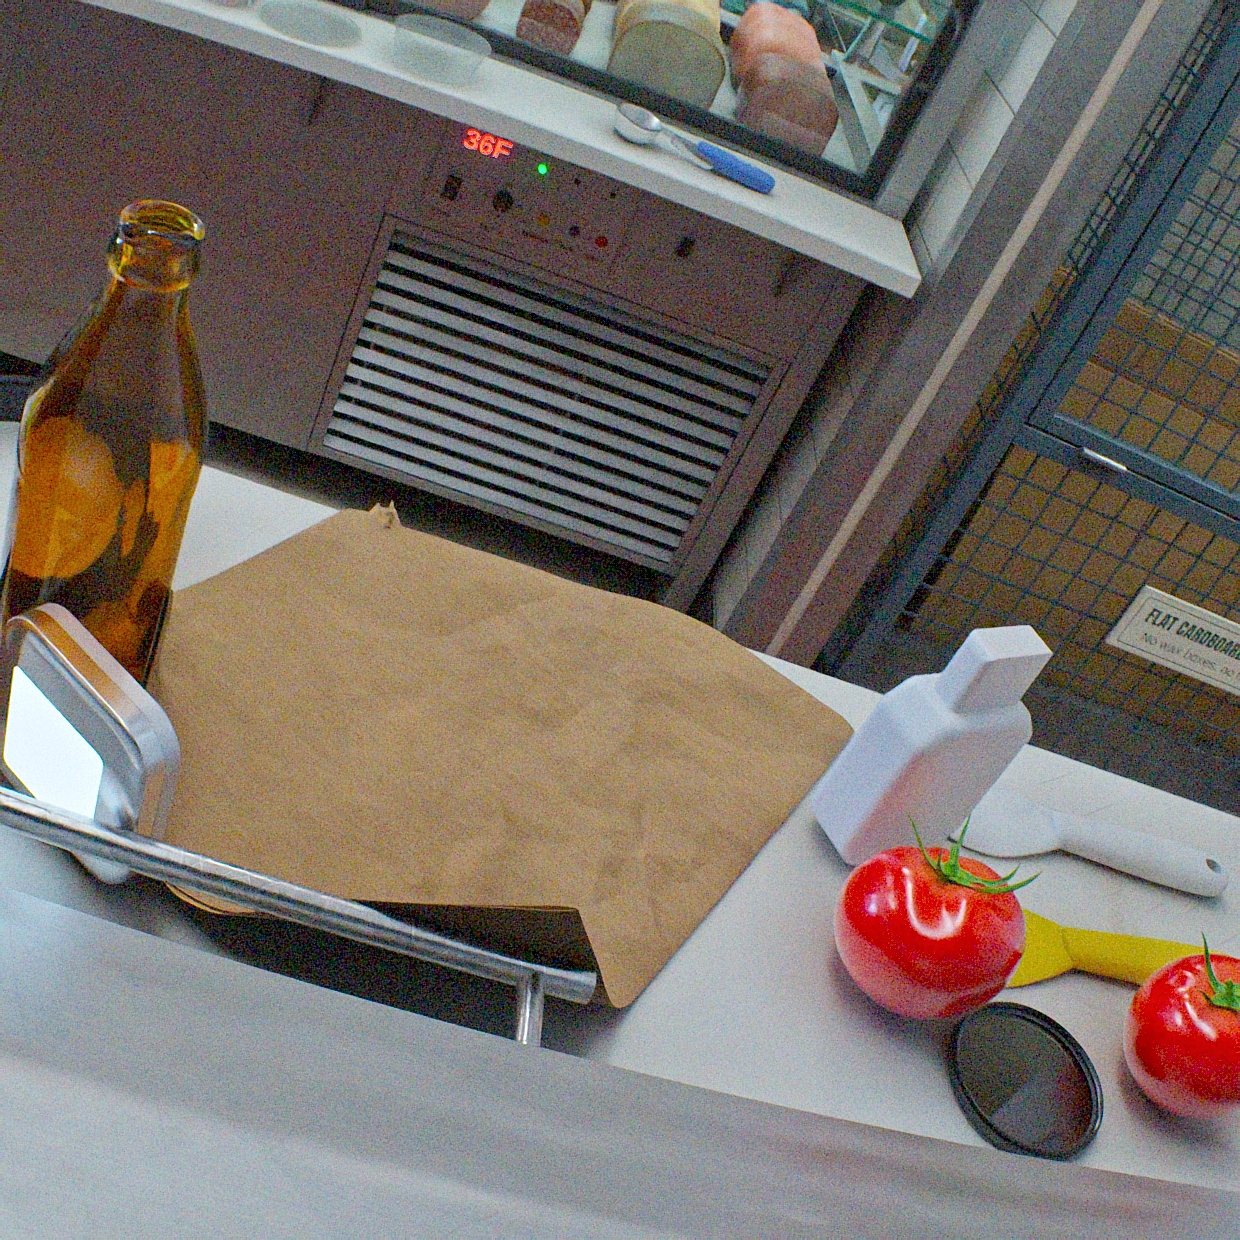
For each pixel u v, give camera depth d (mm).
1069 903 645
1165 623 1957
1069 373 1720
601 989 469
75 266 1856
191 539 601
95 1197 267
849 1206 360
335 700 562
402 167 1760
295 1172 289
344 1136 308
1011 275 1621
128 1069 300
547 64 1685
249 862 487
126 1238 263
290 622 584
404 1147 313
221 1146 287
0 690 444
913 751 554
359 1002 394
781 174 1721
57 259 1849
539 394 1973
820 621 1963
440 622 620
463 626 624
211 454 2116
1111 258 1617
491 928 445
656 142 1635
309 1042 354
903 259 1658
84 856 446
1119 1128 548
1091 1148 535
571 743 596
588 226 1800
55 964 340
